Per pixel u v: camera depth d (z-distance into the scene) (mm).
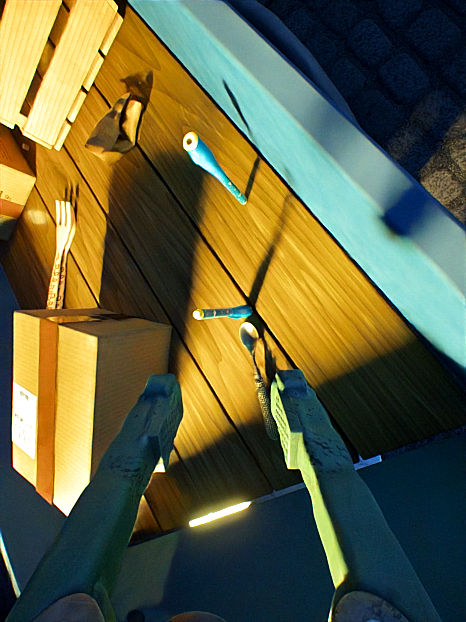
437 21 690
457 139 690
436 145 712
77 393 314
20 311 375
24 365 375
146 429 99
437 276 126
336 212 207
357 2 777
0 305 636
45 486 366
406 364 271
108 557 63
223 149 357
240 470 379
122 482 78
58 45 408
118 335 317
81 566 57
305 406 109
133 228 451
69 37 406
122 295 477
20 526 432
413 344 267
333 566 63
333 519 66
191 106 377
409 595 50
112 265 484
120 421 347
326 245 301
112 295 490
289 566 232
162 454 99
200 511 421
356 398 297
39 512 460
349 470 79
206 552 331
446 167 704
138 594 340
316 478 78
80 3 383
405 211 129
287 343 332
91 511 69
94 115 480
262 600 217
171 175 403
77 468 326
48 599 52
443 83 696
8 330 614
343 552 59
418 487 224
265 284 341
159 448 97
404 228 130
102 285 502
